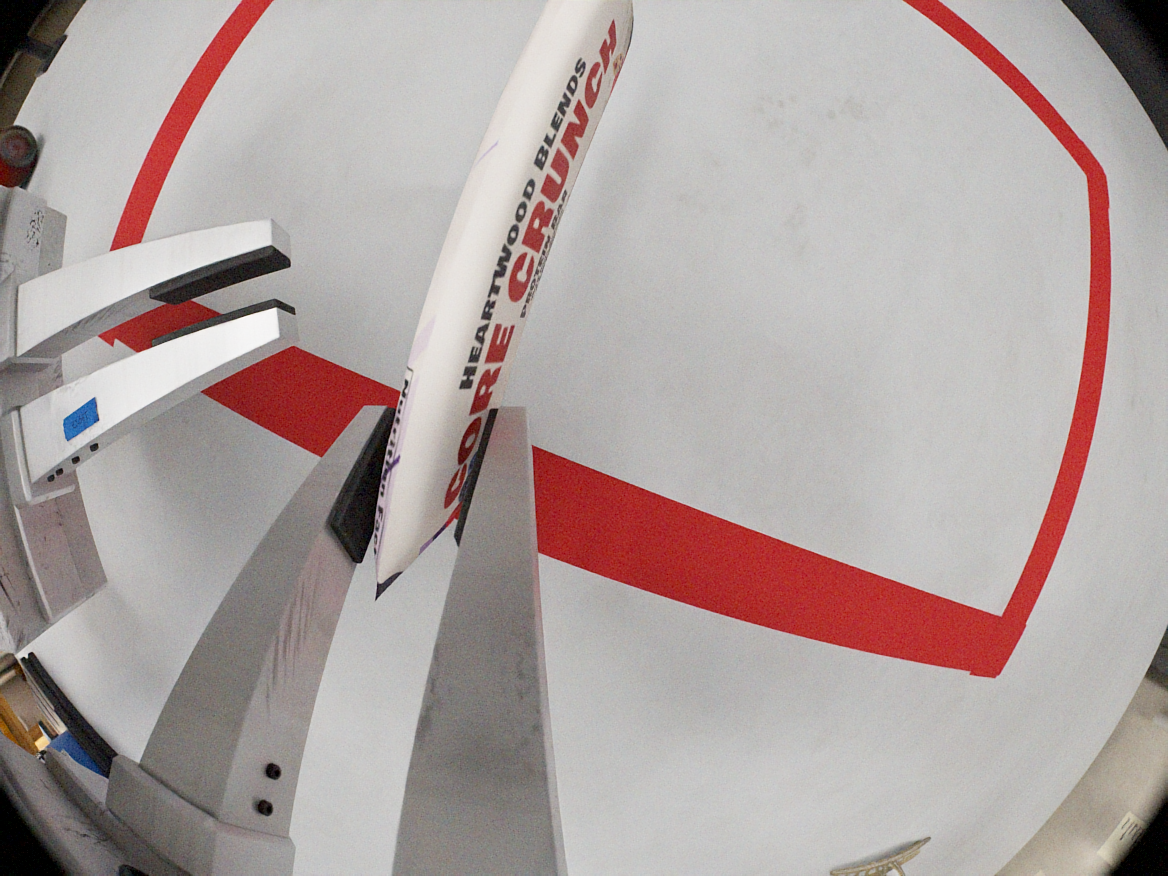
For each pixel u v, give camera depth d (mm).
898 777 208
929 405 182
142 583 188
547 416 181
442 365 76
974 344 179
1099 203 168
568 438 182
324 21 157
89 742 188
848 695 198
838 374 180
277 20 155
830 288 176
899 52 162
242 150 165
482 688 51
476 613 60
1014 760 218
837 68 164
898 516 187
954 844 231
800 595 190
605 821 205
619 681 193
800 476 184
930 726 204
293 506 74
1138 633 214
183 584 188
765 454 183
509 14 161
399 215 171
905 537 188
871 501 186
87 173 157
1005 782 222
